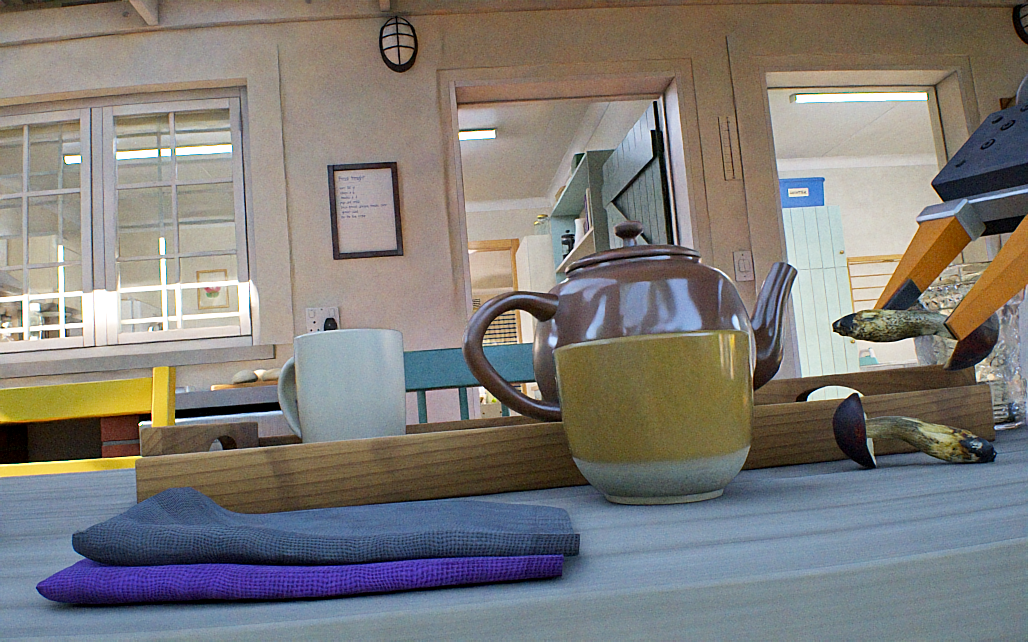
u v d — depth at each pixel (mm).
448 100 2952
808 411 390
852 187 6333
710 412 278
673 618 171
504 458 367
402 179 2910
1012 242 310
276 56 2914
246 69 2902
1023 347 2990
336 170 2884
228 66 2899
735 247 2965
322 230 2872
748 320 462
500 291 11981
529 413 458
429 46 2968
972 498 238
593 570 189
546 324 472
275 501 351
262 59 2910
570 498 328
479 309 458
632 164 3522
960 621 175
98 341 2841
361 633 166
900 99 4882
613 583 174
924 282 362
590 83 3027
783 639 172
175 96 2948
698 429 277
